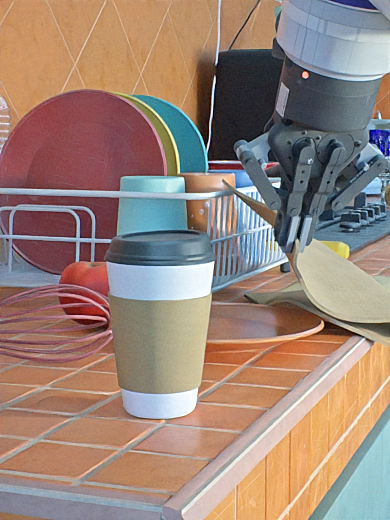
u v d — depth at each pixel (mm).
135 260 580
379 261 1375
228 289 1112
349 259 1393
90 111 1079
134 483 491
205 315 602
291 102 760
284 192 828
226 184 965
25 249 1075
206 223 1061
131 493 476
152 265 577
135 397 599
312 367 741
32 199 1089
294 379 705
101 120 1076
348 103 747
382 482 920
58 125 1090
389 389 973
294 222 830
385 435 925
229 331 825
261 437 575
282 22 741
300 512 658
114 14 2059
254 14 2946
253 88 2419
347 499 770
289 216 831
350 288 887
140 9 2180
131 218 965
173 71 2373
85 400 644
